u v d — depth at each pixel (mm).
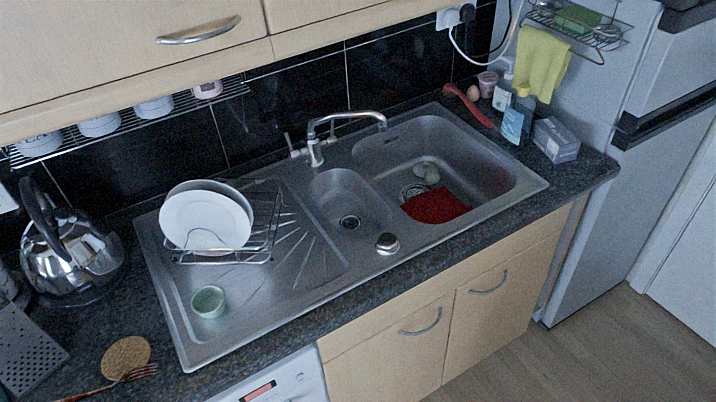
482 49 1618
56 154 990
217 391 923
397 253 1113
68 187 1156
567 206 1312
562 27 1198
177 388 905
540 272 1500
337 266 1101
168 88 814
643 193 1549
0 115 714
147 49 763
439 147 1571
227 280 1088
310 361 1079
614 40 1130
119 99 783
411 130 1526
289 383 1088
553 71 1217
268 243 1078
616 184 1387
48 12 667
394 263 1089
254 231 1161
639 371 1812
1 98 699
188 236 1078
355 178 1342
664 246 1857
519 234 1258
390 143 1509
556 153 1295
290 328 986
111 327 1009
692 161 1645
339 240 1151
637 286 2052
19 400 904
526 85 1278
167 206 1033
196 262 1089
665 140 1384
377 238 1122
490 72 1554
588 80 1292
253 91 1262
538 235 1325
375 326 1144
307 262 1114
